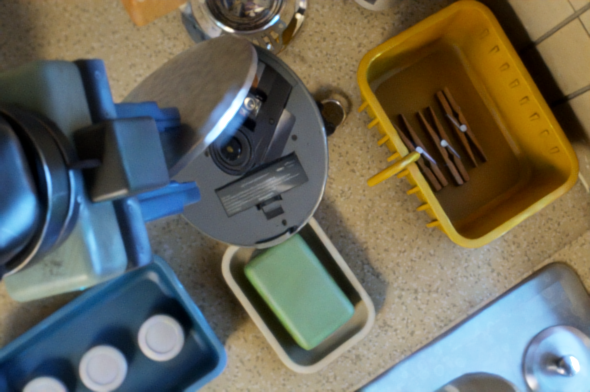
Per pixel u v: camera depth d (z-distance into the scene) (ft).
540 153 2.781
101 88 1.420
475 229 2.700
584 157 2.830
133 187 1.312
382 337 2.729
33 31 2.604
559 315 2.847
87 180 1.318
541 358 2.794
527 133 2.786
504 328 2.804
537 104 2.658
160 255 2.616
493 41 2.683
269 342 2.600
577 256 2.889
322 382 2.676
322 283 2.607
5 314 2.503
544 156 2.771
